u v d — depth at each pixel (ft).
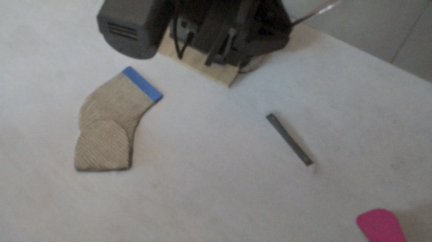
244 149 3.493
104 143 3.465
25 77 3.678
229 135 3.528
